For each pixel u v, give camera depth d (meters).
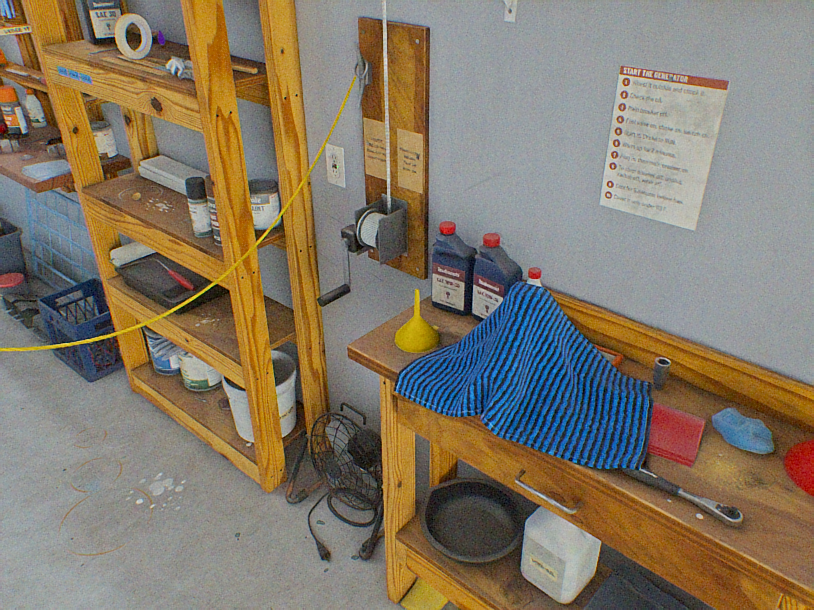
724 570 1.158
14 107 2.779
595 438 1.298
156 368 2.769
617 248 1.461
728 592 1.171
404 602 2.012
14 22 2.468
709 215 1.306
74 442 2.621
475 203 1.668
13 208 3.880
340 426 2.191
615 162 1.385
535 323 1.375
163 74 1.838
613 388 1.383
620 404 1.354
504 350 1.347
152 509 2.337
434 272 1.657
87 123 2.345
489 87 1.513
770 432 1.284
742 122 1.205
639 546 1.263
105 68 1.958
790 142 1.169
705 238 1.328
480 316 1.636
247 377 2.143
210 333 2.270
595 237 1.486
